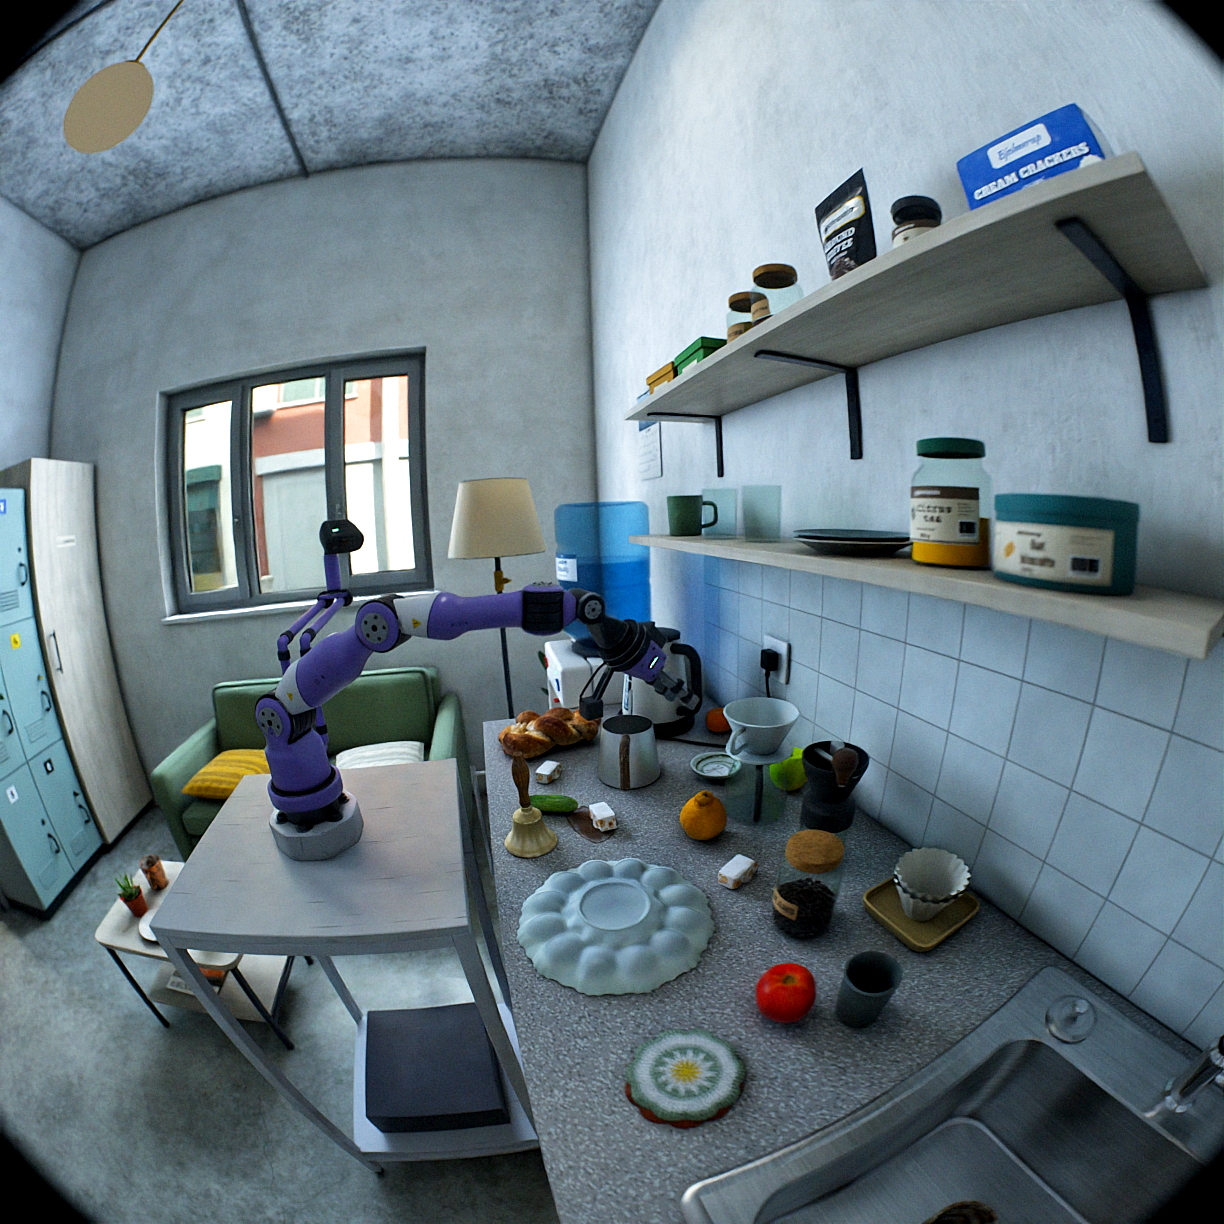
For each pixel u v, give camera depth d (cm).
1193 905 18.0
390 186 175.5
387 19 75.7
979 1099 25.6
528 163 192.2
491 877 178.2
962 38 22.2
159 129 74.3
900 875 48.0
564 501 231.8
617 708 124.9
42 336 108.5
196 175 118.9
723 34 66.5
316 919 45.3
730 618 115.4
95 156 60.6
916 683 61.3
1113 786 31.2
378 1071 68.9
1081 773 35.5
